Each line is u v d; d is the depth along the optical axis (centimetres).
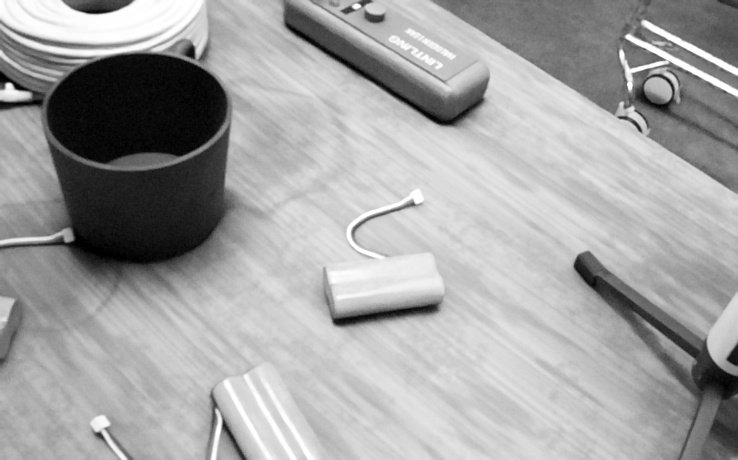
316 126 58.3
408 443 42.1
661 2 298.8
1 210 43.7
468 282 51.9
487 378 46.8
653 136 230.9
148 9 53.6
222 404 38.6
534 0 269.5
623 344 52.0
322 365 43.9
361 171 56.3
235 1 66.8
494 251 54.6
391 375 44.9
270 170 53.6
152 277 44.3
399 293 47.2
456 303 50.3
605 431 46.6
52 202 45.5
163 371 40.3
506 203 58.5
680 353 52.9
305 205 52.3
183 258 46.0
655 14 289.6
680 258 59.9
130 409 38.1
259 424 38.2
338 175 55.3
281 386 40.3
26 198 45.0
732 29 300.9
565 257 56.3
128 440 36.8
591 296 54.3
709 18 301.6
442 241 53.8
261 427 38.1
